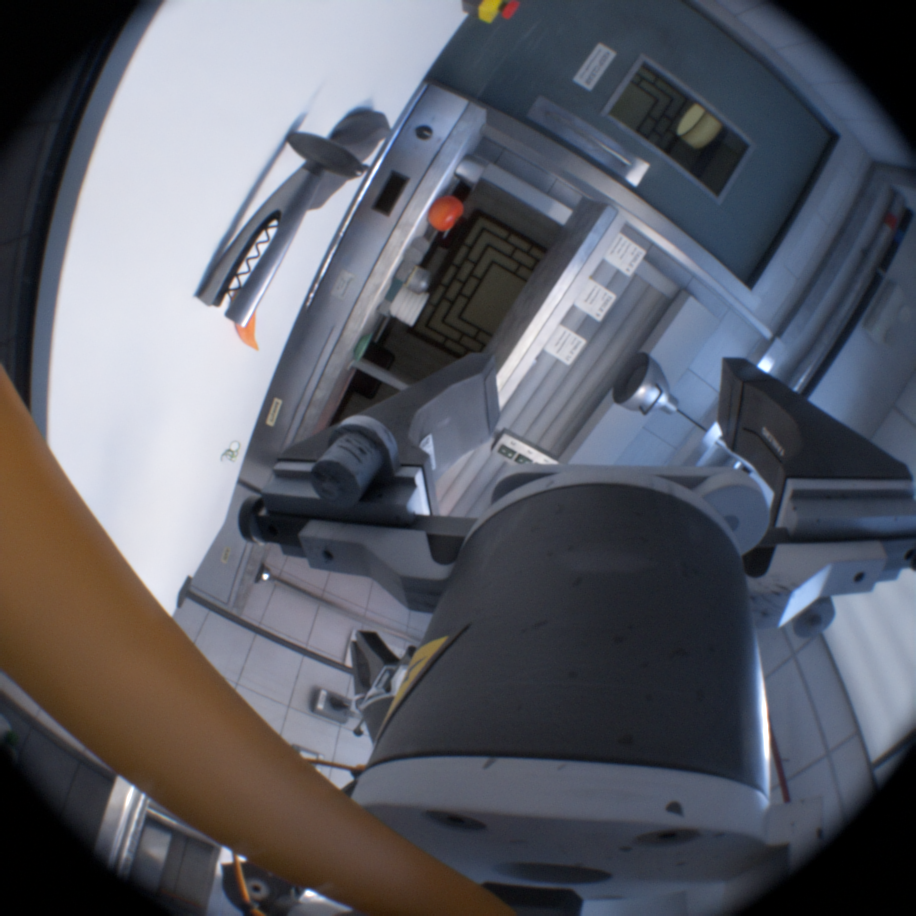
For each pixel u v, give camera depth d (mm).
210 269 417
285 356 1199
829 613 86
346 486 104
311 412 1250
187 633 1537
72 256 195
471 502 2066
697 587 56
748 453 141
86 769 900
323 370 1203
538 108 1385
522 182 1404
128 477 439
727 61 1168
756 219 1493
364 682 537
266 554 1811
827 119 1150
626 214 1150
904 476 80
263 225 422
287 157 431
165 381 442
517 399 1810
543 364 1736
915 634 1142
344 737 1557
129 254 259
